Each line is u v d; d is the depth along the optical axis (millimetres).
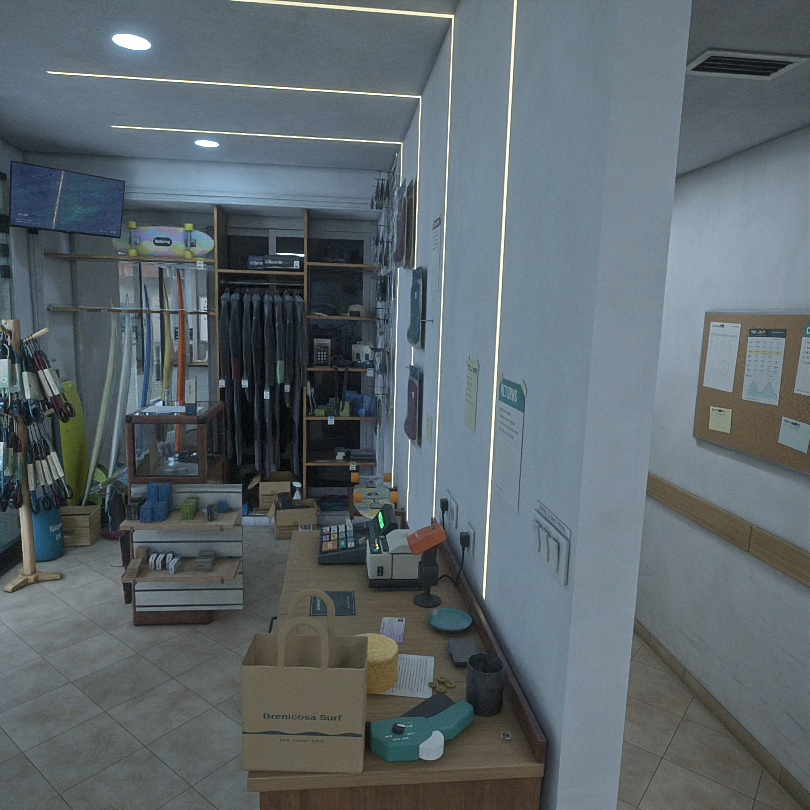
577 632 1096
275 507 4767
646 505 3370
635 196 985
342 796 1125
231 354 4733
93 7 2263
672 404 3125
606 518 1067
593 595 1087
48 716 2616
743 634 2569
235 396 4872
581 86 1072
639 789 2300
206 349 10193
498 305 1586
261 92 3092
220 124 3642
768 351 2407
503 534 1521
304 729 1102
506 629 1486
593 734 1132
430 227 2733
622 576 1087
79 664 3002
